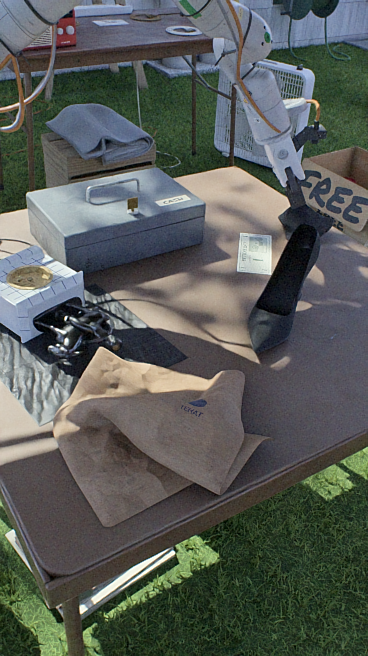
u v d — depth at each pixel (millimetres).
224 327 1043
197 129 3818
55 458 802
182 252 1234
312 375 956
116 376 877
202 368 957
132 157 2759
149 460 793
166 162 3375
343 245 1288
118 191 1238
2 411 864
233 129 3058
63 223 1121
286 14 5068
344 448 862
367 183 3017
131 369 899
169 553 1472
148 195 1230
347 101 4391
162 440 780
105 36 2520
